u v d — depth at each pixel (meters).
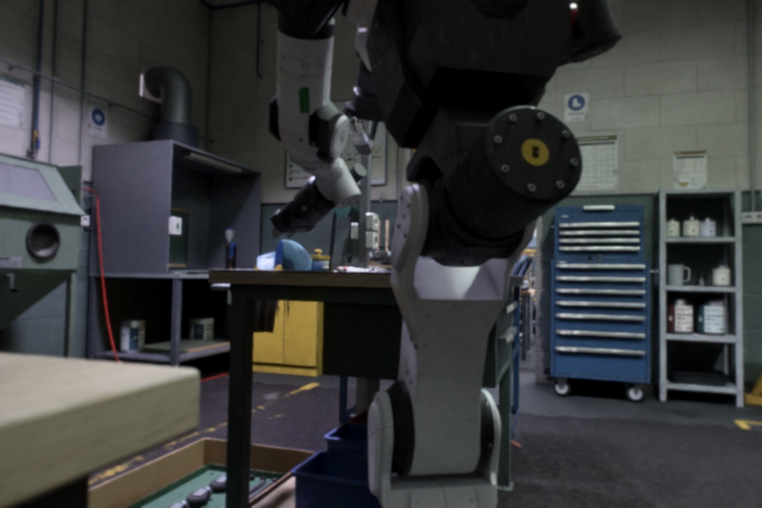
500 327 1.905
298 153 1.028
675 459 2.625
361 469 1.602
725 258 4.056
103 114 4.286
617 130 4.336
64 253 3.234
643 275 3.796
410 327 0.857
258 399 3.703
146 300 4.741
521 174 0.568
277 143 5.273
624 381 3.867
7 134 3.549
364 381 2.541
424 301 0.791
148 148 4.017
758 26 4.067
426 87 0.715
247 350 1.427
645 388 4.192
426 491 0.840
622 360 3.813
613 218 3.988
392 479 0.885
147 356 4.038
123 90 4.483
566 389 3.958
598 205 4.024
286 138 1.017
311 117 0.946
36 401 0.184
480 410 0.849
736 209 3.788
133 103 4.588
